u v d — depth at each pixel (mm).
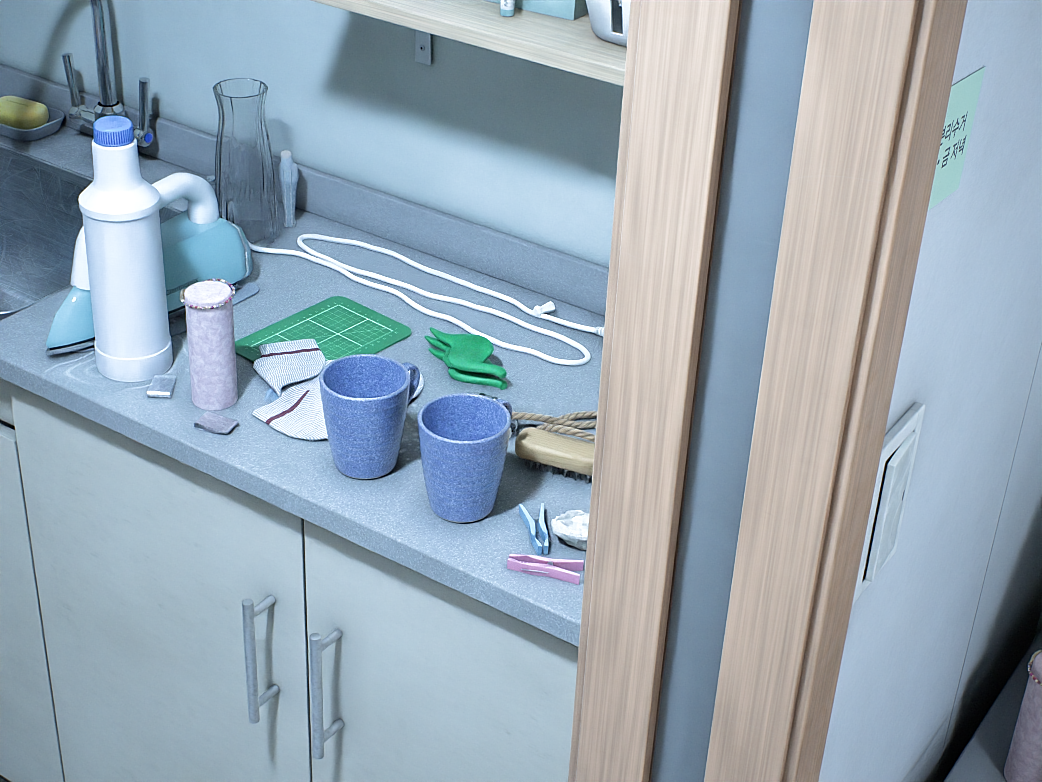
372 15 1699
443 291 2001
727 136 902
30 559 2010
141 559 1870
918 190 871
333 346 1869
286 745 1861
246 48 2133
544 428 1683
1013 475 1412
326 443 1702
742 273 934
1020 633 1731
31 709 2172
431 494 1583
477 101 1953
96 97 2333
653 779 1157
